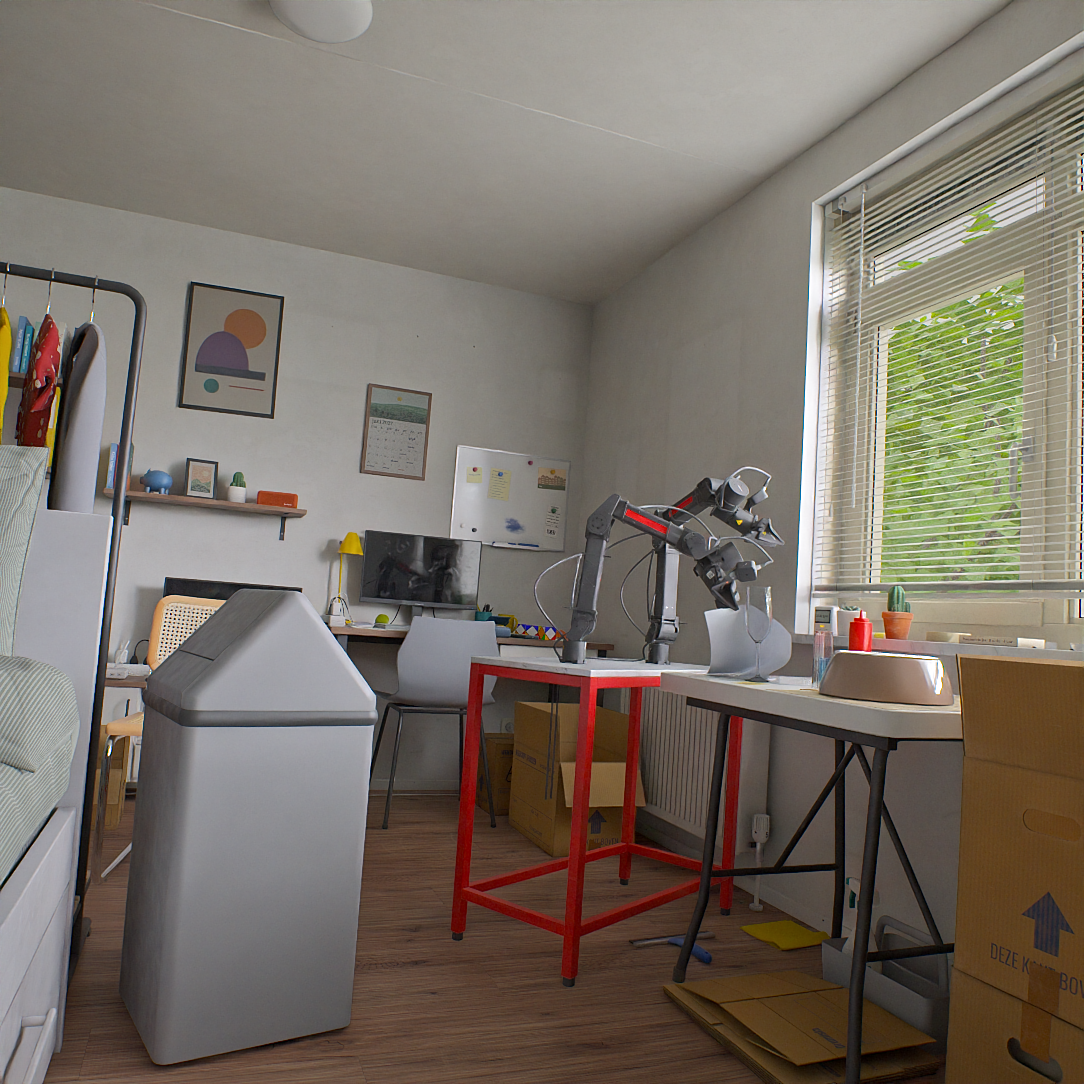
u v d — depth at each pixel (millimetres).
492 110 2768
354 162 3158
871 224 2805
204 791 1511
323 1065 1529
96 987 1752
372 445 3993
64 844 1404
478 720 2233
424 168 3170
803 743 2596
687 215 3391
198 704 1510
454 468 4145
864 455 2692
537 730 3245
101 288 1923
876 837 1549
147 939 1561
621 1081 1550
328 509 3922
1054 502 2064
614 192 3251
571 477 4362
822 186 2765
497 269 4069
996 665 1293
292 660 1612
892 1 2141
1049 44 1988
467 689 3427
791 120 2698
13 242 3514
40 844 1279
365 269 4042
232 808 1538
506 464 4229
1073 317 2076
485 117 2811
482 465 4185
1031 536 1996
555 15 2298
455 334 4184
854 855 2346
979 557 2130
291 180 3325
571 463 4366
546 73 2555
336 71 2611
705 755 2846
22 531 1385
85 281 1907
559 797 3034
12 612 1368
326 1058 1554
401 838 3122
